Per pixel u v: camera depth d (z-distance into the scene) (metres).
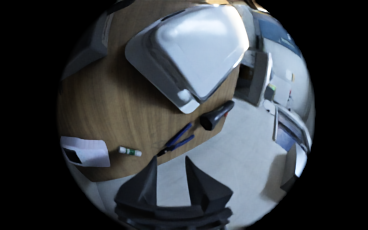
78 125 0.075
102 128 0.115
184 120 0.233
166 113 0.190
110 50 0.075
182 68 0.091
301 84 0.849
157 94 0.159
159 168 0.280
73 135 0.065
